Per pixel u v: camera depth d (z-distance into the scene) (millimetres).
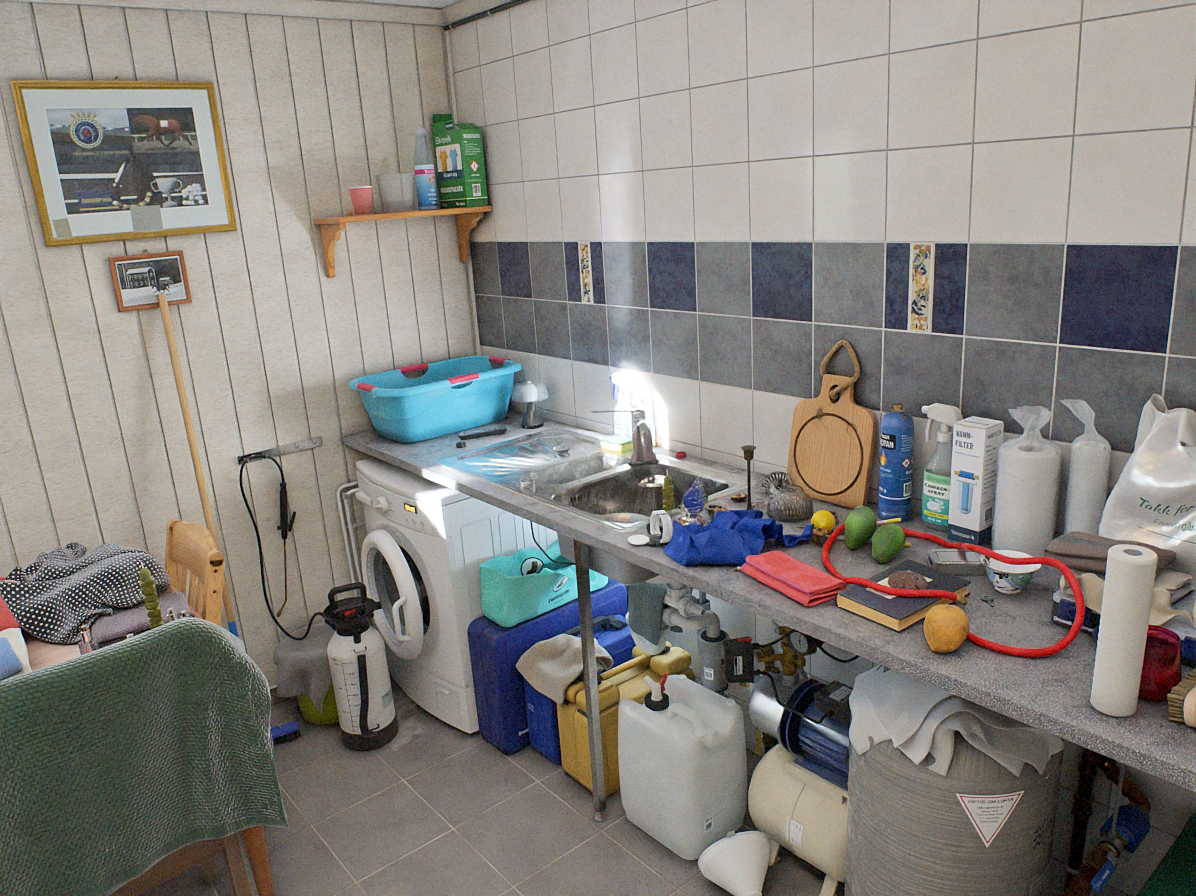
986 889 1598
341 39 2868
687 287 2485
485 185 3093
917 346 1972
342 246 3002
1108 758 1788
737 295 2349
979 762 1536
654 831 2342
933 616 1462
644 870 2264
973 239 1814
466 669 2810
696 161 2350
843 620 1594
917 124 1849
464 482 2522
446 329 3327
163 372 2703
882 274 1998
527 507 2285
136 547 2743
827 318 2143
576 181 2750
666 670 2617
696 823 2230
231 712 1784
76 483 2600
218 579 2297
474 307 3380
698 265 2433
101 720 1600
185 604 2227
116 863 1644
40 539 2563
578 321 2906
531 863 2314
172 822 1751
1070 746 1901
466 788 2631
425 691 2983
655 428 2732
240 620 3007
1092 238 1634
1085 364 1698
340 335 3055
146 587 1997
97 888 1613
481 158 3063
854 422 2099
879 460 2123
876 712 1657
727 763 2269
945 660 1439
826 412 2159
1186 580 1469
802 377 2244
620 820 2453
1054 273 1703
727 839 2113
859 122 1953
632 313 2691
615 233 2666
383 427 3009
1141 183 1548
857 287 2057
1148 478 1515
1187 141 1478
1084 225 1640
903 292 1968
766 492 2250
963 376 1903
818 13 1966
